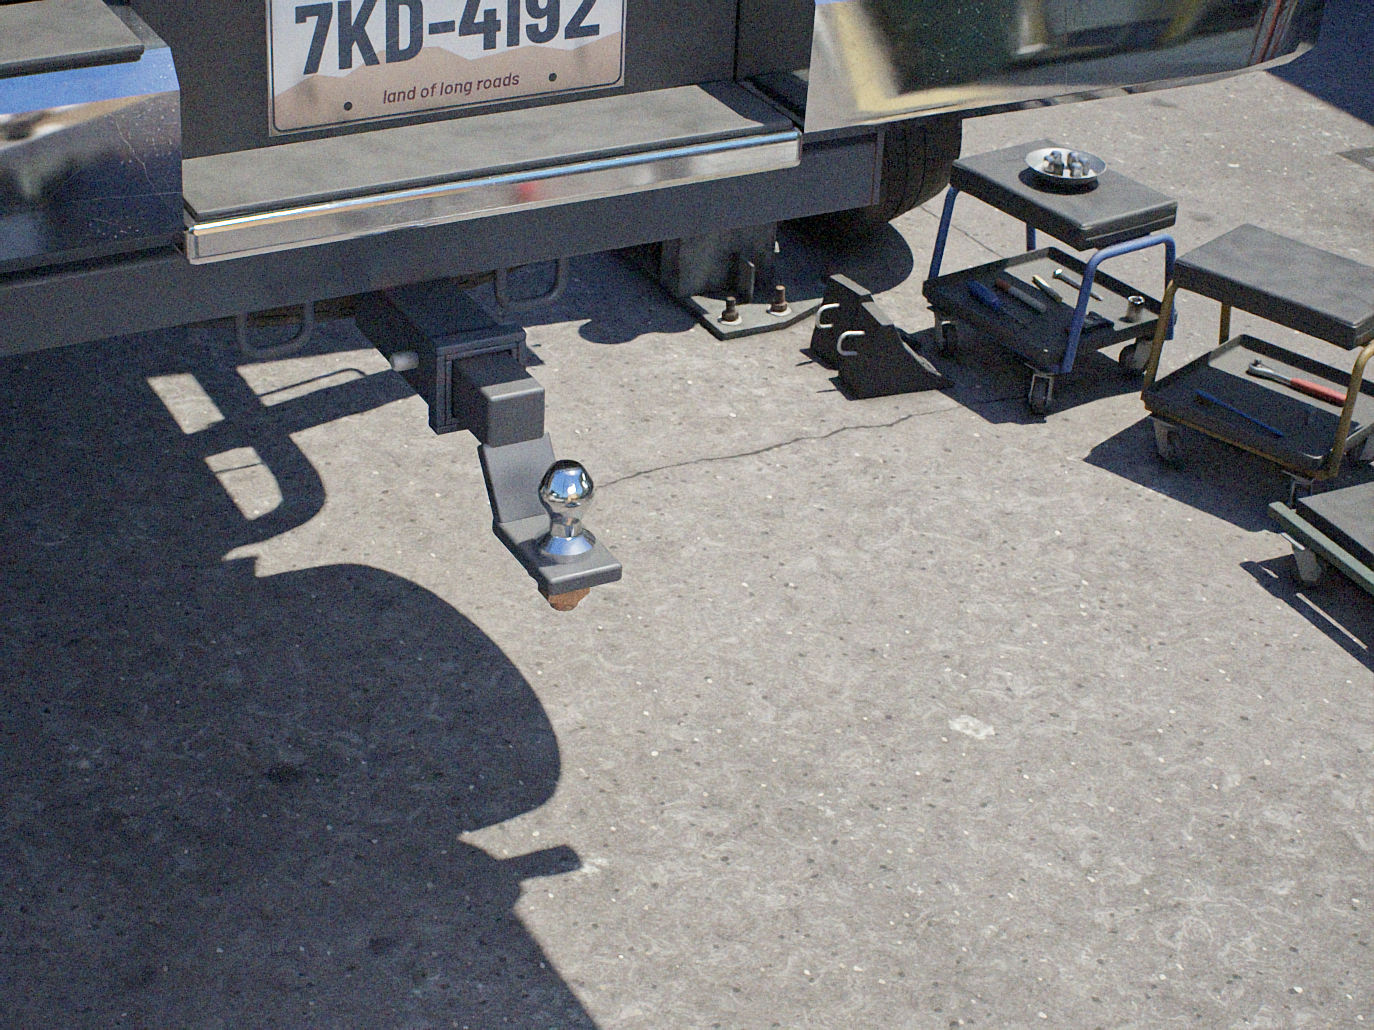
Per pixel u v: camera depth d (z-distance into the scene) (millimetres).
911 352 4702
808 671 3891
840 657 3930
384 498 4302
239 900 3341
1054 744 3747
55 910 3301
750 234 5025
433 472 4389
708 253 4998
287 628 3931
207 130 1918
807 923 3355
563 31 2025
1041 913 3394
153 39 1778
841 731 3753
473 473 4392
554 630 3962
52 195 1756
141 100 1753
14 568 4049
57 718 3687
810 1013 3197
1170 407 4452
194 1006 3151
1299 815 3613
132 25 1803
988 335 4757
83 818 3479
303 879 3387
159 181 1791
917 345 4897
